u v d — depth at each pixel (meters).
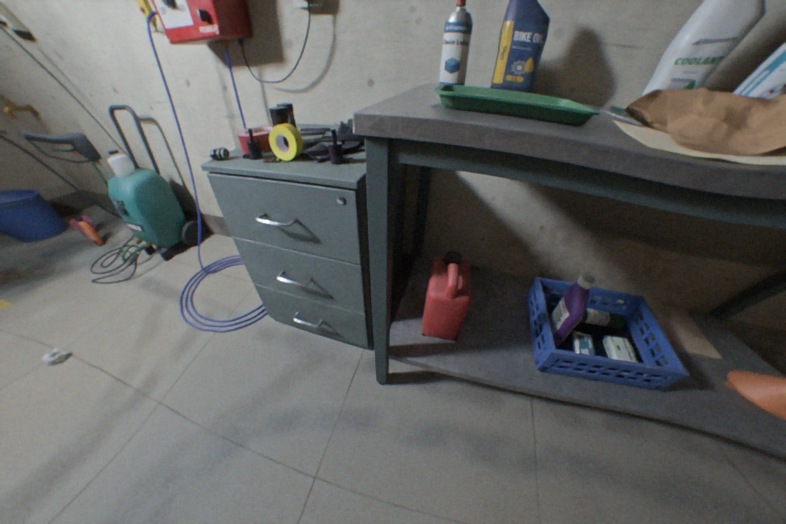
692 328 0.796
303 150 0.647
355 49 0.724
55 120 1.333
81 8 0.855
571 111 0.310
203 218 1.489
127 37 0.871
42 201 1.452
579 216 0.849
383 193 0.401
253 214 0.659
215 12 0.616
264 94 0.892
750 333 0.905
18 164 1.506
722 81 0.522
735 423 0.576
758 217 0.263
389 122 0.318
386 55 0.715
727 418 0.584
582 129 0.316
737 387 0.637
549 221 0.896
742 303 0.779
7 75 1.208
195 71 0.893
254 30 0.749
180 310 1.073
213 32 0.652
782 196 0.234
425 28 0.643
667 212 0.736
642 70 0.551
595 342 0.768
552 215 0.879
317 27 0.706
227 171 0.585
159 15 0.656
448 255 0.756
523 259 1.030
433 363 0.737
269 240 0.706
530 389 0.673
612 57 0.556
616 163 0.266
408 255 1.197
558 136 0.271
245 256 0.794
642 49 0.528
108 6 0.818
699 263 0.797
